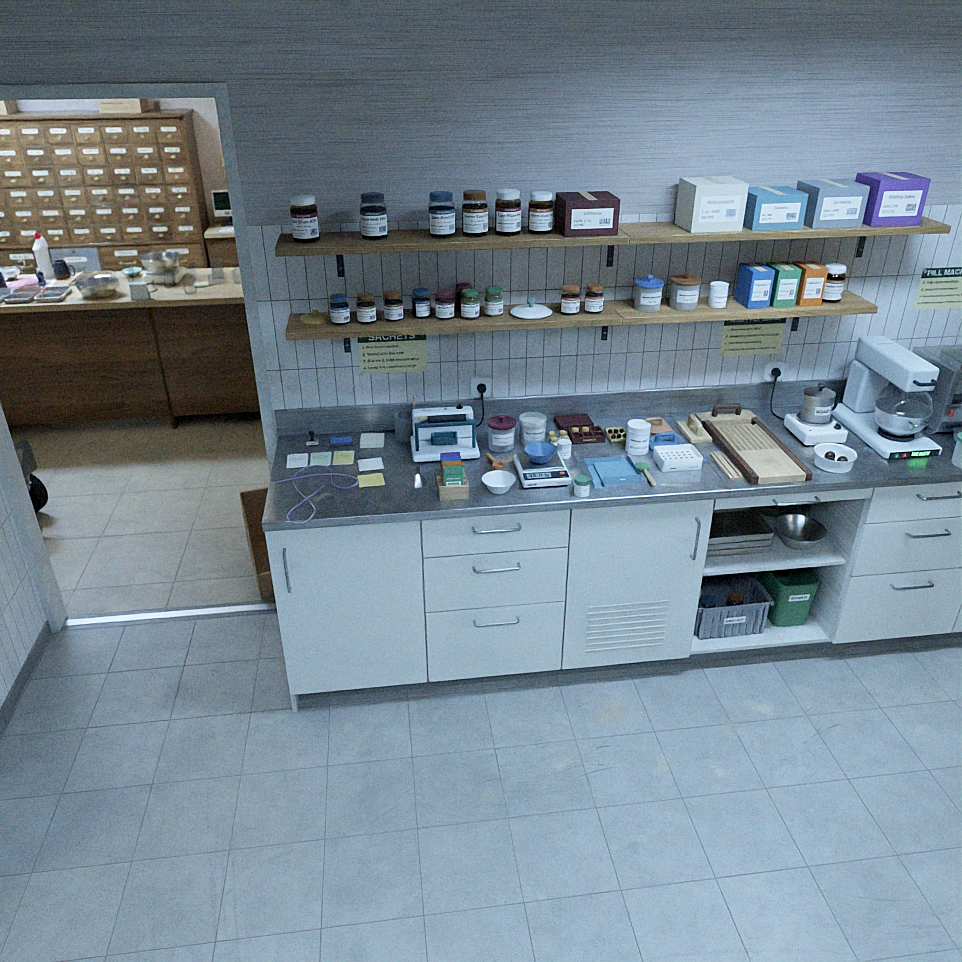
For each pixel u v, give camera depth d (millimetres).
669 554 2974
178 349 5052
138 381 5116
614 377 3310
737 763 2907
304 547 2755
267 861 2572
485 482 2841
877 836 2646
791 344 3344
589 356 3251
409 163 2813
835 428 3121
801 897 2462
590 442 3159
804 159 2985
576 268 3070
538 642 3095
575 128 2829
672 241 2842
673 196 2987
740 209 2847
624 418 3360
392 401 3233
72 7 2472
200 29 2543
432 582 2895
